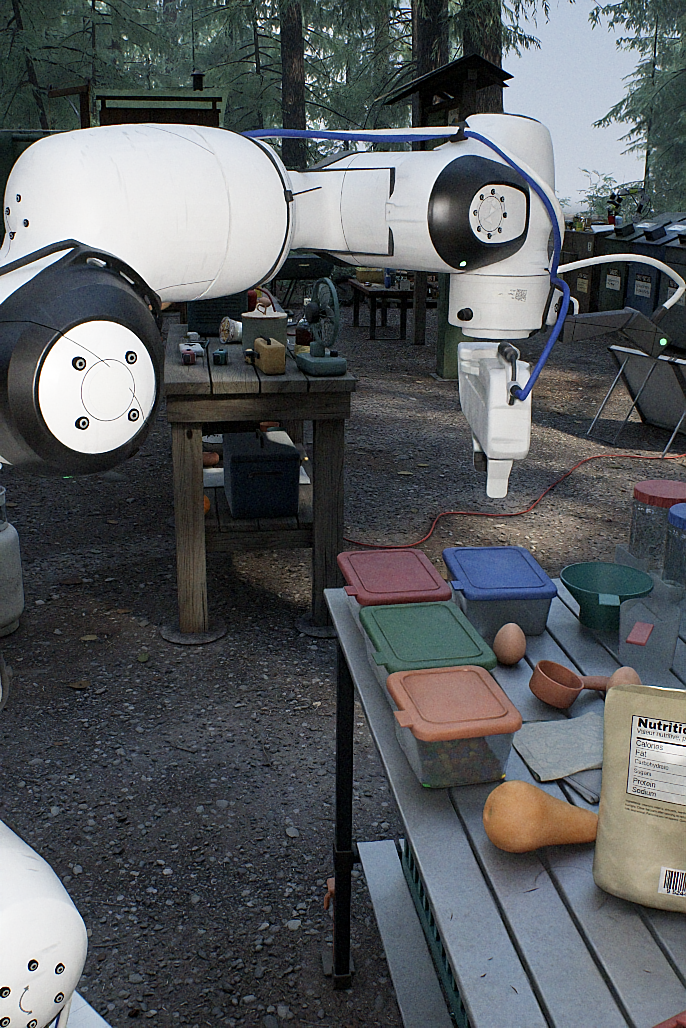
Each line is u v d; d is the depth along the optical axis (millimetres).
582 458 5262
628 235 9873
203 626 3107
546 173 837
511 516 4290
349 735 1574
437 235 768
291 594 3439
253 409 2895
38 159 553
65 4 21630
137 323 520
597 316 889
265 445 3216
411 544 3909
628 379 5915
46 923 540
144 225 566
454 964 803
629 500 4545
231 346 3464
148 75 30613
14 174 566
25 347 483
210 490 3448
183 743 2505
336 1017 1658
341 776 1594
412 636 1233
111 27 21771
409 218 777
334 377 2905
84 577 3562
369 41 24200
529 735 1138
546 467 5080
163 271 590
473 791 1042
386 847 1655
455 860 932
